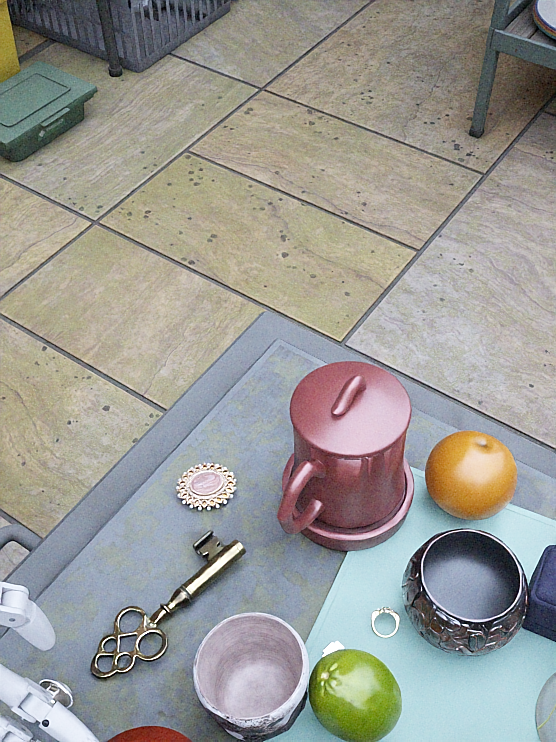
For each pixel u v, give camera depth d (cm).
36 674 61.9
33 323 161.5
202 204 183.3
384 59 220.0
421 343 157.8
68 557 69.6
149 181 189.3
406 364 154.6
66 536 70.8
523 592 59.3
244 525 69.6
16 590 38.6
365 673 55.3
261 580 66.5
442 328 160.2
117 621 63.8
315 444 59.9
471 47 223.6
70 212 182.7
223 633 58.3
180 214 181.4
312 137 198.4
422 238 176.1
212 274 169.7
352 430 59.8
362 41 225.7
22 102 194.1
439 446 67.6
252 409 77.1
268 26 230.8
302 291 166.5
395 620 64.1
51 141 198.2
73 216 181.2
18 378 153.1
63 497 137.1
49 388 151.6
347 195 185.1
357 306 163.9
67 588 66.1
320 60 219.8
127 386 151.8
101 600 65.5
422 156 193.8
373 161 192.7
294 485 59.2
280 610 64.9
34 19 225.7
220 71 216.8
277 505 70.7
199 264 171.5
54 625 64.2
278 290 166.7
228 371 82.0
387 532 66.8
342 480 61.9
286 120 203.0
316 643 63.0
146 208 182.7
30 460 141.7
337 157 193.7
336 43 225.1
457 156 193.8
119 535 69.0
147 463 75.4
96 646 63.2
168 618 64.5
